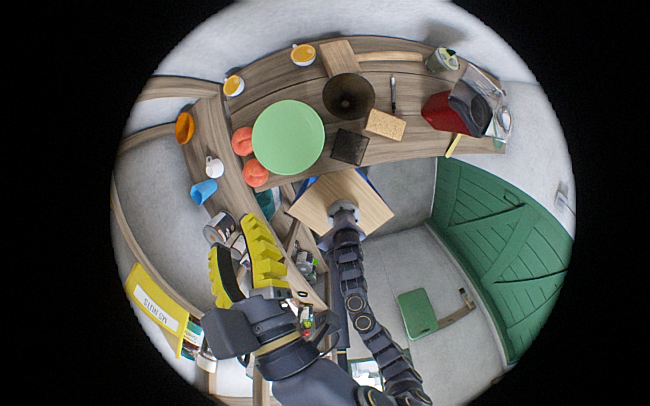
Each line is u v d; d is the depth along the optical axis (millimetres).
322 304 883
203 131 269
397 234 1637
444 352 431
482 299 580
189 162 308
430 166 1254
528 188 254
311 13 78
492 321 375
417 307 789
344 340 262
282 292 76
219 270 83
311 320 752
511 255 406
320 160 390
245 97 260
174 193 260
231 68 175
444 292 860
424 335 612
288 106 234
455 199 1039
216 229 353
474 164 662
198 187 283
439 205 1336
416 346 570
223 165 347
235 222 456
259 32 90
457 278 912
